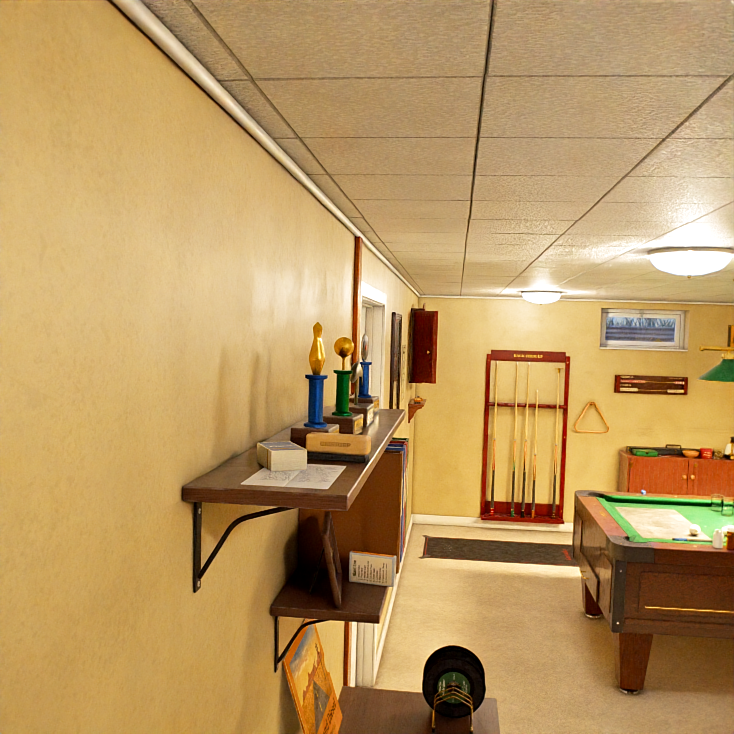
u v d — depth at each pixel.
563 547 6.302
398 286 4.581
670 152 1.374
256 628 1.428
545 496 6.841
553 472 6.822
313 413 1.321
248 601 1.364
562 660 4.095
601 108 1.122
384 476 1.749
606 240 2.653
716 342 6.591
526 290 5.768
